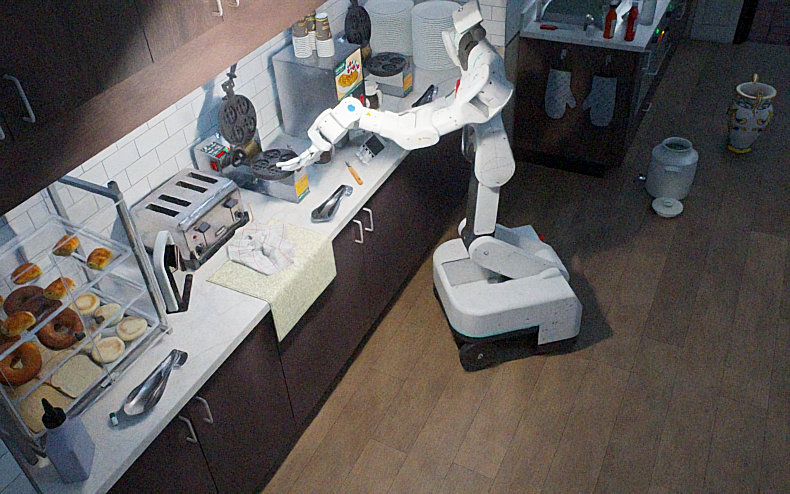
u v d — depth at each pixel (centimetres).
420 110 244.2
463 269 323.5
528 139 436.3
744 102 419.1
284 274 243.4
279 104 324.0
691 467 273.1
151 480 206.6
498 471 275.8
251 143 277.5
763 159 433.0
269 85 313.8
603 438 284.9
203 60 215.3
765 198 402.5
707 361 312.9
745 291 345.6
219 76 282.6
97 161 238.5
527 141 437.5
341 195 272.3
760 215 390.8
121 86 189.7
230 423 237.2
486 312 292.2
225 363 225.5
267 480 278.8
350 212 271.8
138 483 201.6
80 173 233.5
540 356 320.1
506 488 270.0
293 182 289.5
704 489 265.9
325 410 303.4
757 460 274.3
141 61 190.6
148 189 262.6
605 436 285.6
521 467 276.6
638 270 361.5
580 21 396.8
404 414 299.2
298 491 274.2
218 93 284.5
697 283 351.7
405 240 338.5
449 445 286.1
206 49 215.4
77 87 174.7
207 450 228.9
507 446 284.3
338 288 285.4
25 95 163.0
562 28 392.4
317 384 289.9
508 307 293.6
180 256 247.3
